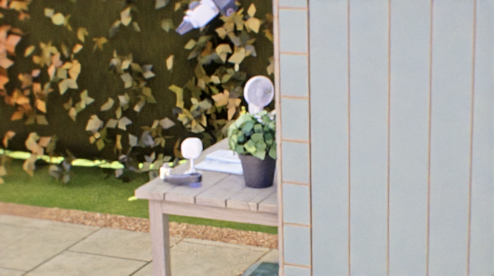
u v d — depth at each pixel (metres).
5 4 6.808
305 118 3.476
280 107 3.500
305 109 3.469
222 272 5.665
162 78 6.744
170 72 6.719
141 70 6.689
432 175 3.368
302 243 3.591
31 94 7.077
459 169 3.331
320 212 3.538
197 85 6.654
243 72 6.586
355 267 3.541
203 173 4.050
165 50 6.684
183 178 3.901
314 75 3.427
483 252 3.370
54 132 7.095
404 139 3.372
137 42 6.724
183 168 4.112
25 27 6.938
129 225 6.339
